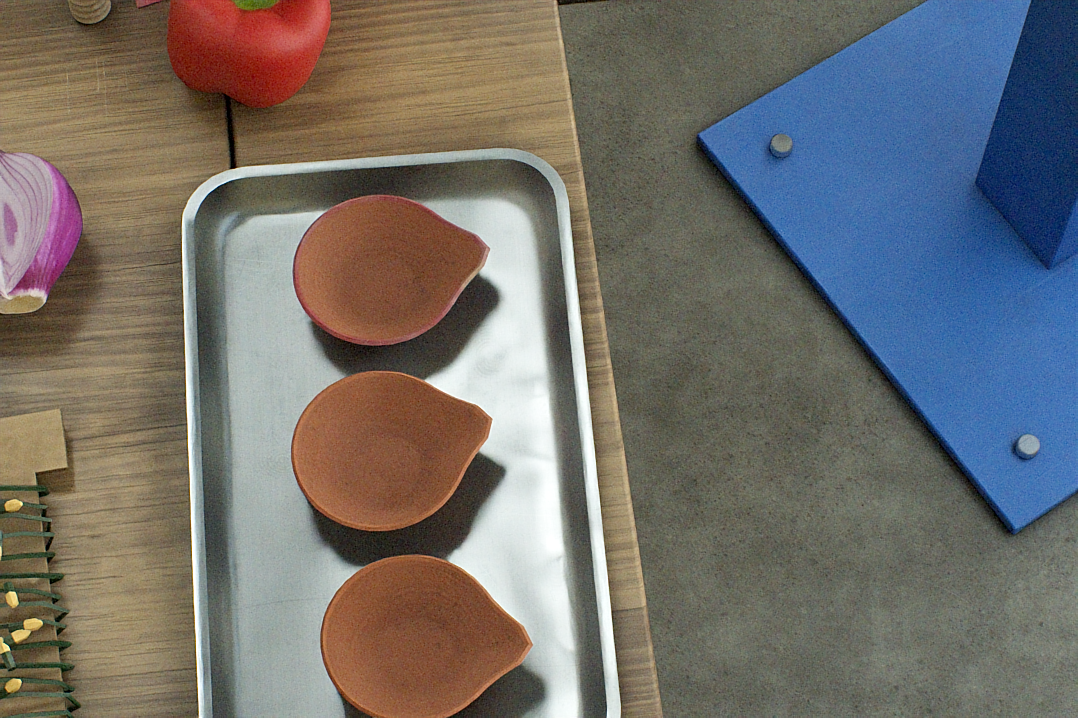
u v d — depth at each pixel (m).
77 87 1.278
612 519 1.181
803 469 2.058
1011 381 2.073
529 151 1.261
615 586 1.168
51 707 1.128
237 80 1.228
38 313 1.226
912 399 2.067
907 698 1.978
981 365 2.079
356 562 1.172
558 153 1.261
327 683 1.148
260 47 1.211
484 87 1.276
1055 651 1.992
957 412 2.061
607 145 2.181
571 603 1.162
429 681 1.140
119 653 1.155
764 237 2.144
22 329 1.223
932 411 2.062
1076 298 2.103
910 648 1.994
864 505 2.044
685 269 2.132
